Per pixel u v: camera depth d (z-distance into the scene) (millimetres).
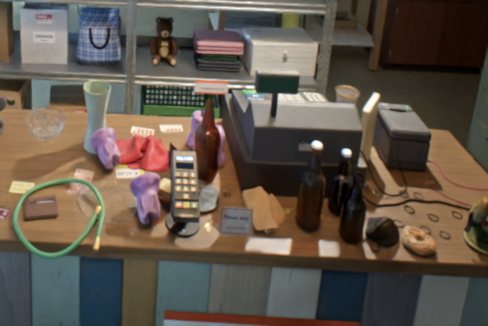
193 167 1663
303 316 1677
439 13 4795
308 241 1627
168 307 1688
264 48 3364
